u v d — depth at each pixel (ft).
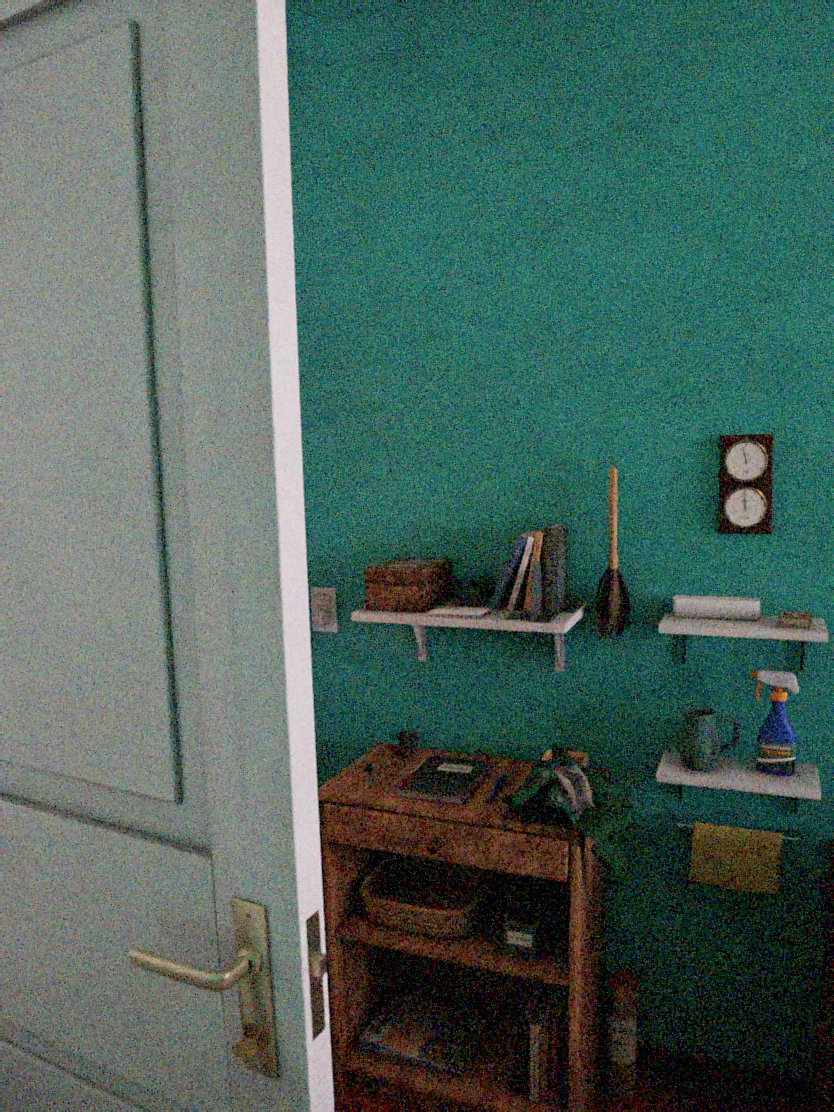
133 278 2.536
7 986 3.319
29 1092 3.388
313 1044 2.608
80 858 2.979
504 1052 6.576
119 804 2.901
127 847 2.850
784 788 5.516
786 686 5.669
